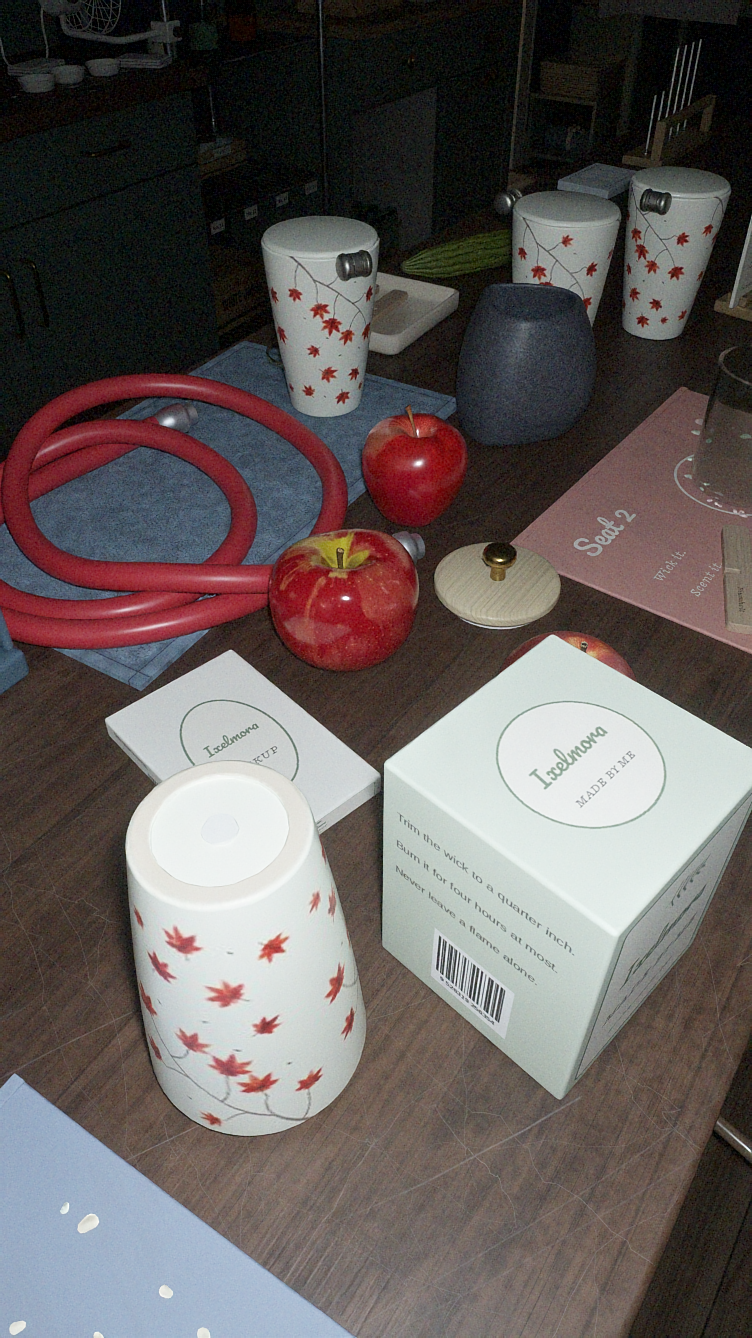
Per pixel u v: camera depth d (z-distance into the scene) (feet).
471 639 1.870
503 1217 1.105
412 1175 1.140
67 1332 1.007
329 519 2.060
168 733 1.620
